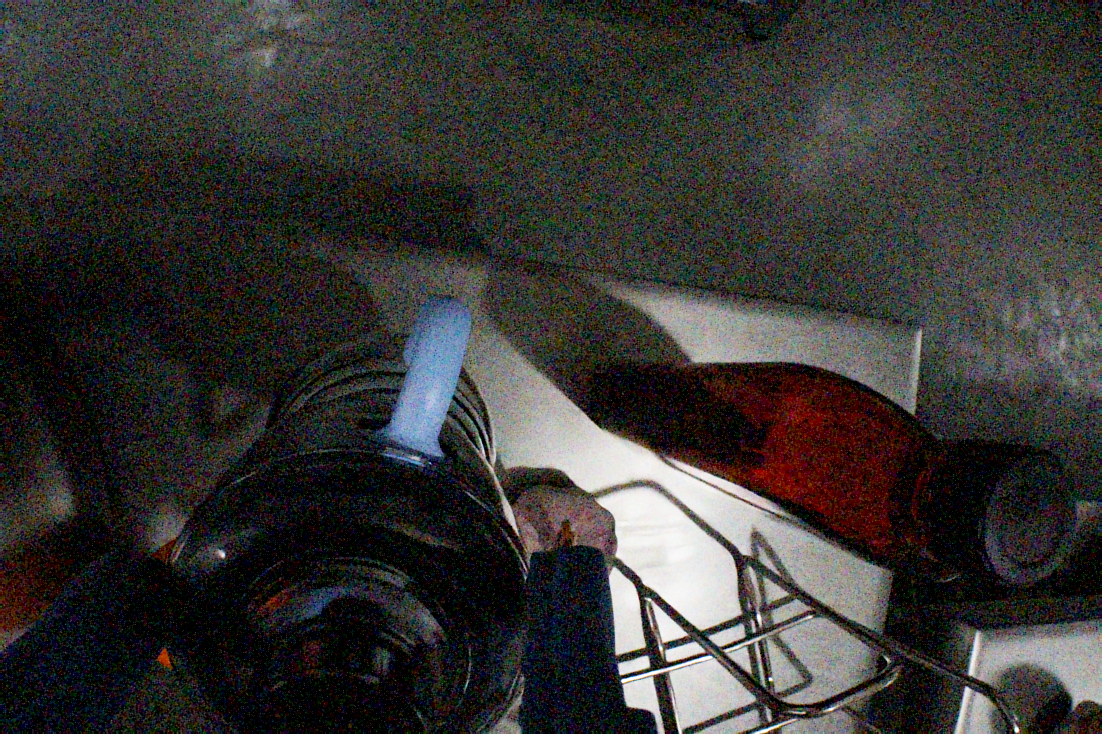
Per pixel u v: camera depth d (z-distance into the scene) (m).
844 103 1.322
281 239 0.298
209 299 0.292
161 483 0.286
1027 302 1.414
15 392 0.217
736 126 1.272
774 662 0.344
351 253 0.305
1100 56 1.493
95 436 0.280
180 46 1.072
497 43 1.184
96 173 1.043
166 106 1.068
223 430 0.293
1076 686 0.342
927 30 1.372
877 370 0.357
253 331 0.296
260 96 1.101
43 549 0.208
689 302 0.336
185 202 1.076
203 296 0.291
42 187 1.022
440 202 1.162
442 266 0.313
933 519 0.137
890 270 1.337
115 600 0.088
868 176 1.330
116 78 1.048
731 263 1.266
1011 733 0.211
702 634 0.259
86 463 0.254
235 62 1.092
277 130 1.107
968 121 1.389
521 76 1.192
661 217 1.240
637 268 1.229
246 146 1.097
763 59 1.287
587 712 0.064
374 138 1.140
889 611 0.441
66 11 1.026
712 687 0.337
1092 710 0.321
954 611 0.357
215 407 0.292
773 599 0.344
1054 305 1.433
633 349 0.330
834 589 0.352
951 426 1.365
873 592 0.357
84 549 0.240
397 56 1.148
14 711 0.063
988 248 1.392
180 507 0.288
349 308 0.305
